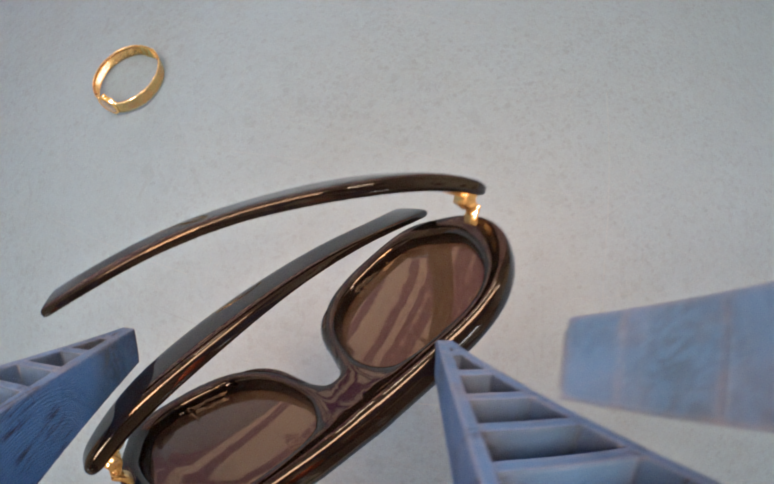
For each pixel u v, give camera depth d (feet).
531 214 1.075
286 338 1.008
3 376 0.283
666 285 1.030
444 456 0.944
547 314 1.018
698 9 1.248
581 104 1.148
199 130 1.135
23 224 1.077
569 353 0.200
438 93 1.153
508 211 1.077
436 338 0.445
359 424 0.400
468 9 1.222
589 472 0.221
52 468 0.914
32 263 1.049
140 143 1.129
